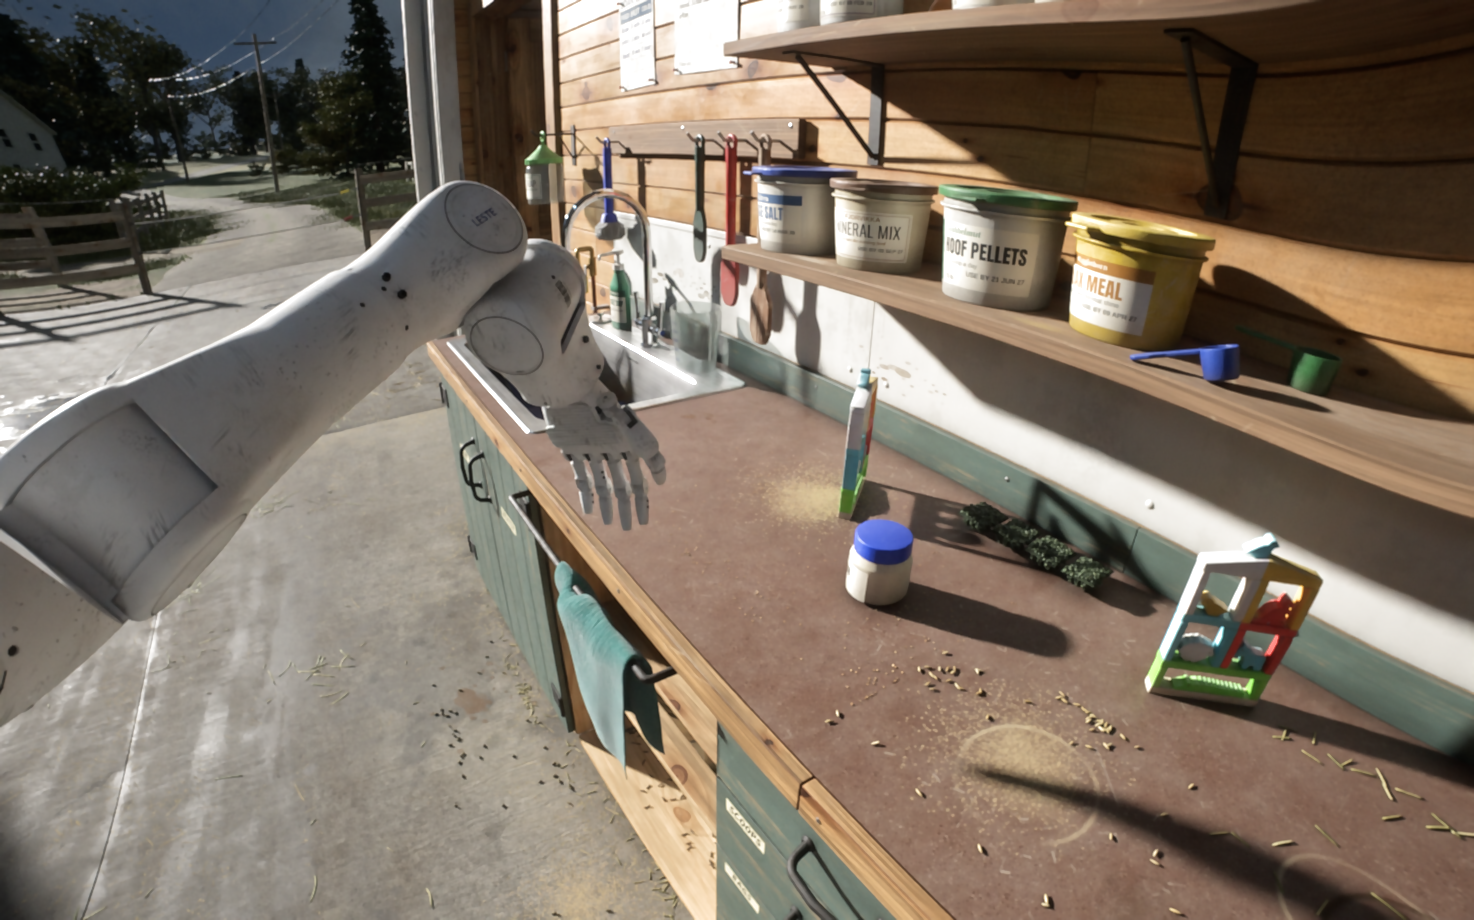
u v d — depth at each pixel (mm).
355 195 25702
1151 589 856
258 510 2756
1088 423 903
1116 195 773
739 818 813
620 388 1910
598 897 1335
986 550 948
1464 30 461
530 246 522
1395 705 600
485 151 3109
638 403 1430
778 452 1229
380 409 3822
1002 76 853
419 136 3170
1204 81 630
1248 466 713
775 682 720
